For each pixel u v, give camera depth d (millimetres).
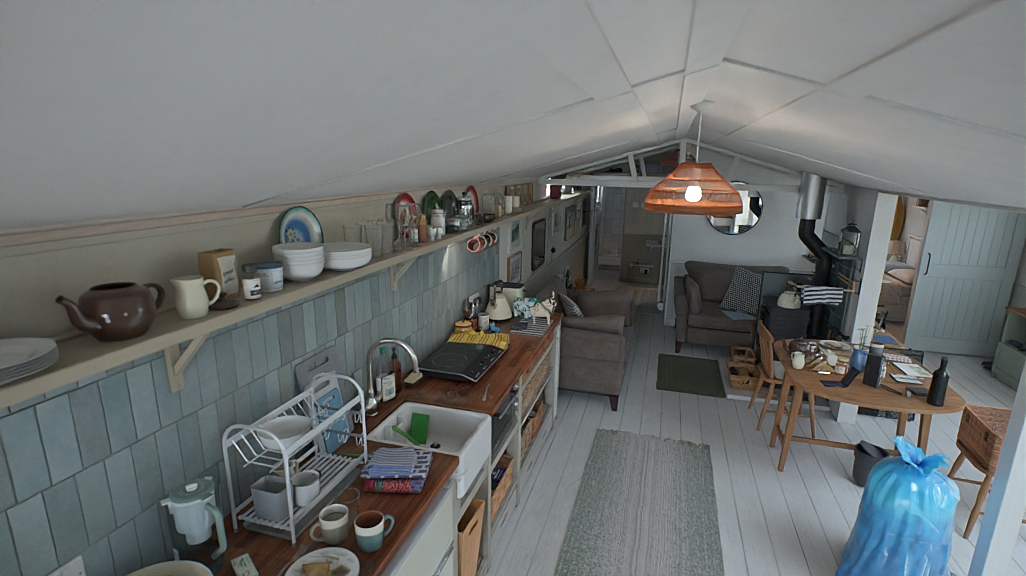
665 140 4465
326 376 2094
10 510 1113
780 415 3791
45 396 1161
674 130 3386
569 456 3700
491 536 2684
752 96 1549
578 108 1375
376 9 470
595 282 9038
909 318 5894
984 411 3127
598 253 10636
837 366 3336
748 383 4745
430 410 2478
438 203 3008
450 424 2462
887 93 1042
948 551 2374
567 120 1557
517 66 792
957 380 5151
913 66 795
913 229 7980
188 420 1524
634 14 682
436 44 603
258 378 1783
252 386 1756
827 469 3600
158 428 1433
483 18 559
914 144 1520
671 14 726
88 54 418
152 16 386
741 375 4806
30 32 366
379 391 2437
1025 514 3169
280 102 671
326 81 634
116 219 1244
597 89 1106
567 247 7259
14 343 1009
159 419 1434
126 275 1318
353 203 2227
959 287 5699
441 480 1908
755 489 3364
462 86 828
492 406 2487
